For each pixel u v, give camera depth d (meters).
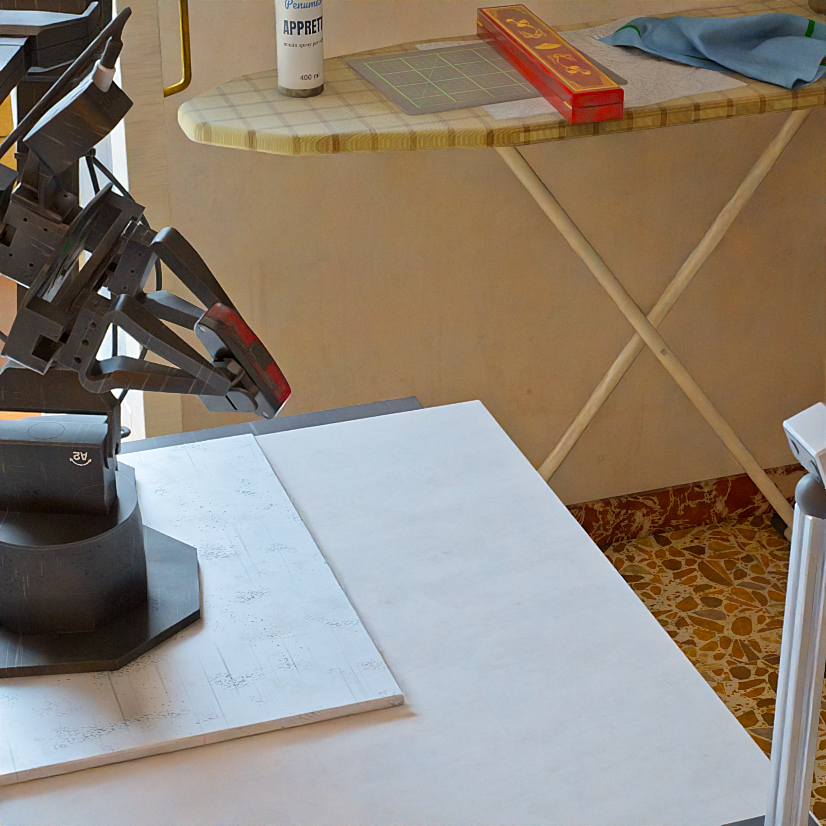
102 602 1.518
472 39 2.814
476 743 1.432
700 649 3.099
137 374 1.126
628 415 3.275
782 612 3.185
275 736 1.439
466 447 1.800
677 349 3.250
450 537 1.669
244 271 2.943
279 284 2.971
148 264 1.184
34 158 1.121
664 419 3.302
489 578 1.616
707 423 3.333
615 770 1.405
